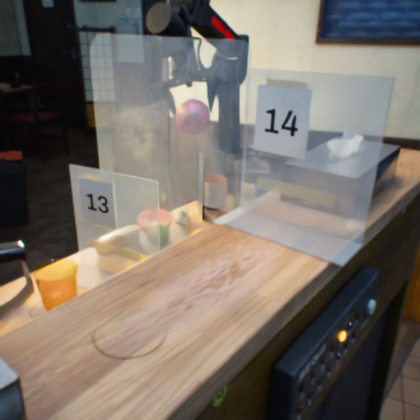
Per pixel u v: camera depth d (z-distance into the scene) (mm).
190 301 477
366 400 1292
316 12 1894
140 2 5081
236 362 416
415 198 940
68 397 356
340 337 630
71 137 5601
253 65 2073
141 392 361
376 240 773
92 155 4870
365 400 1279
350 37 1874
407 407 1736
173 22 867
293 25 1946
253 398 507
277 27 1973
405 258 1037
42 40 5763
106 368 385
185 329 434
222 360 397
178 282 512
